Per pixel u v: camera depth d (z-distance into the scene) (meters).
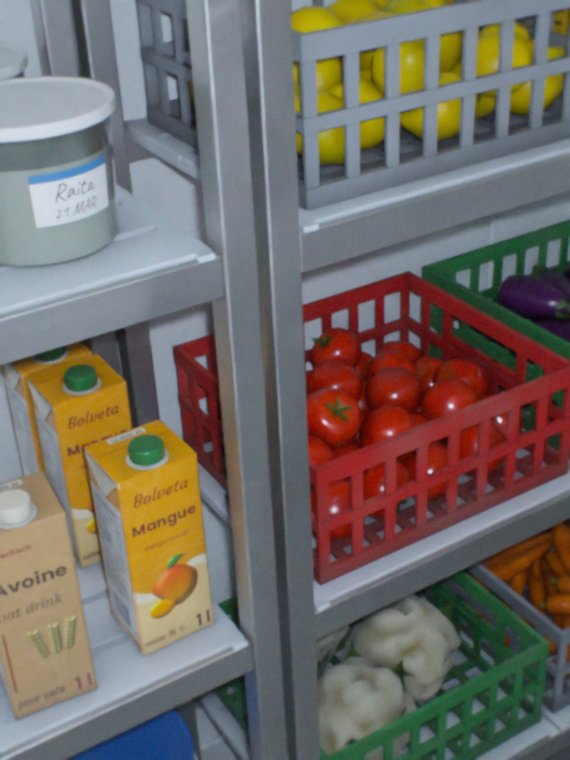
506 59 0.944
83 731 0.975
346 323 1.441
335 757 1.243
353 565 1.117
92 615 1.081
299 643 1.076
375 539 1.150
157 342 1.295
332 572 1.104
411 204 0.920
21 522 0.884
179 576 1.009
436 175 0.956
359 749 1.259
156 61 1.060
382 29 0.863
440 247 1.473
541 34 0.953
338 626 1.103
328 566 1.099
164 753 1.203
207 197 0.831
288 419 0.943
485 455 1.155
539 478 1.223
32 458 1.162
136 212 0.912
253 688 1.083
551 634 1.409
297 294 0.891
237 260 0.845
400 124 0.980
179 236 0.865
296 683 1.100
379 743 1.275
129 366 1.237
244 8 0.778
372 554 1.126
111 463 0.952
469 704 1.344
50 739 0.958
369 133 0.951
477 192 0.954
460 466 1.141
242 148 0.806
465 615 1.524
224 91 0.778
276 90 0.800
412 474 1.168
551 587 1.618
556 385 1.169
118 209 0.920
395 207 0.912
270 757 1.128
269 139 0.815
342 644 1.579
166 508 0.966
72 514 1.105
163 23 1.132
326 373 1.237
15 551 0.888
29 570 0.902
